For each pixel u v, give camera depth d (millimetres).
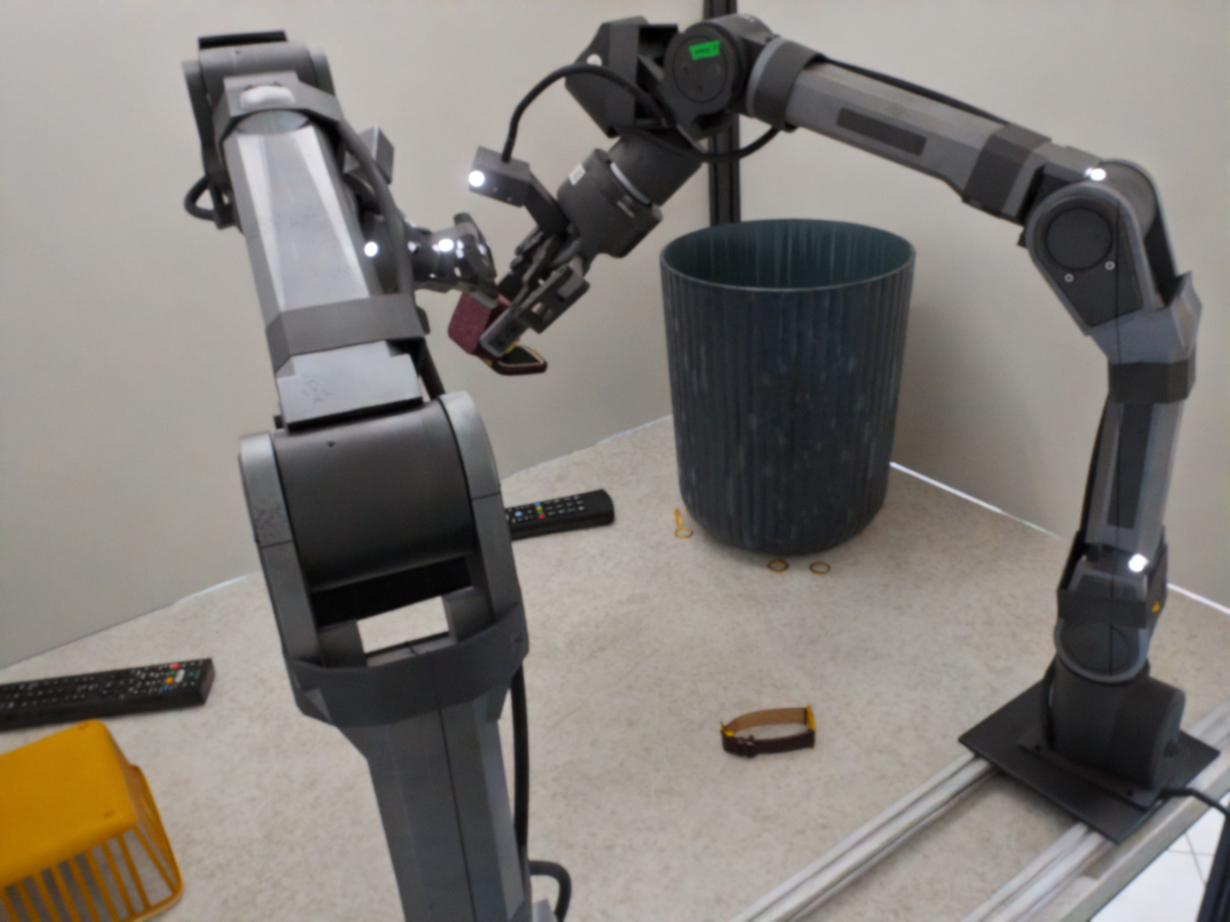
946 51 1036
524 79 1144
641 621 1032
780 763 849
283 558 346
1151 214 640
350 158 718
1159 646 948
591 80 769
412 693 351
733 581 1083
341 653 368
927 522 1161
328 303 405
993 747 813
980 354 1124
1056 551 1095
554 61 1158
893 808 773
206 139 519
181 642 1049
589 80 770
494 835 397
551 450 1347
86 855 717
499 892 413
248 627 1065
